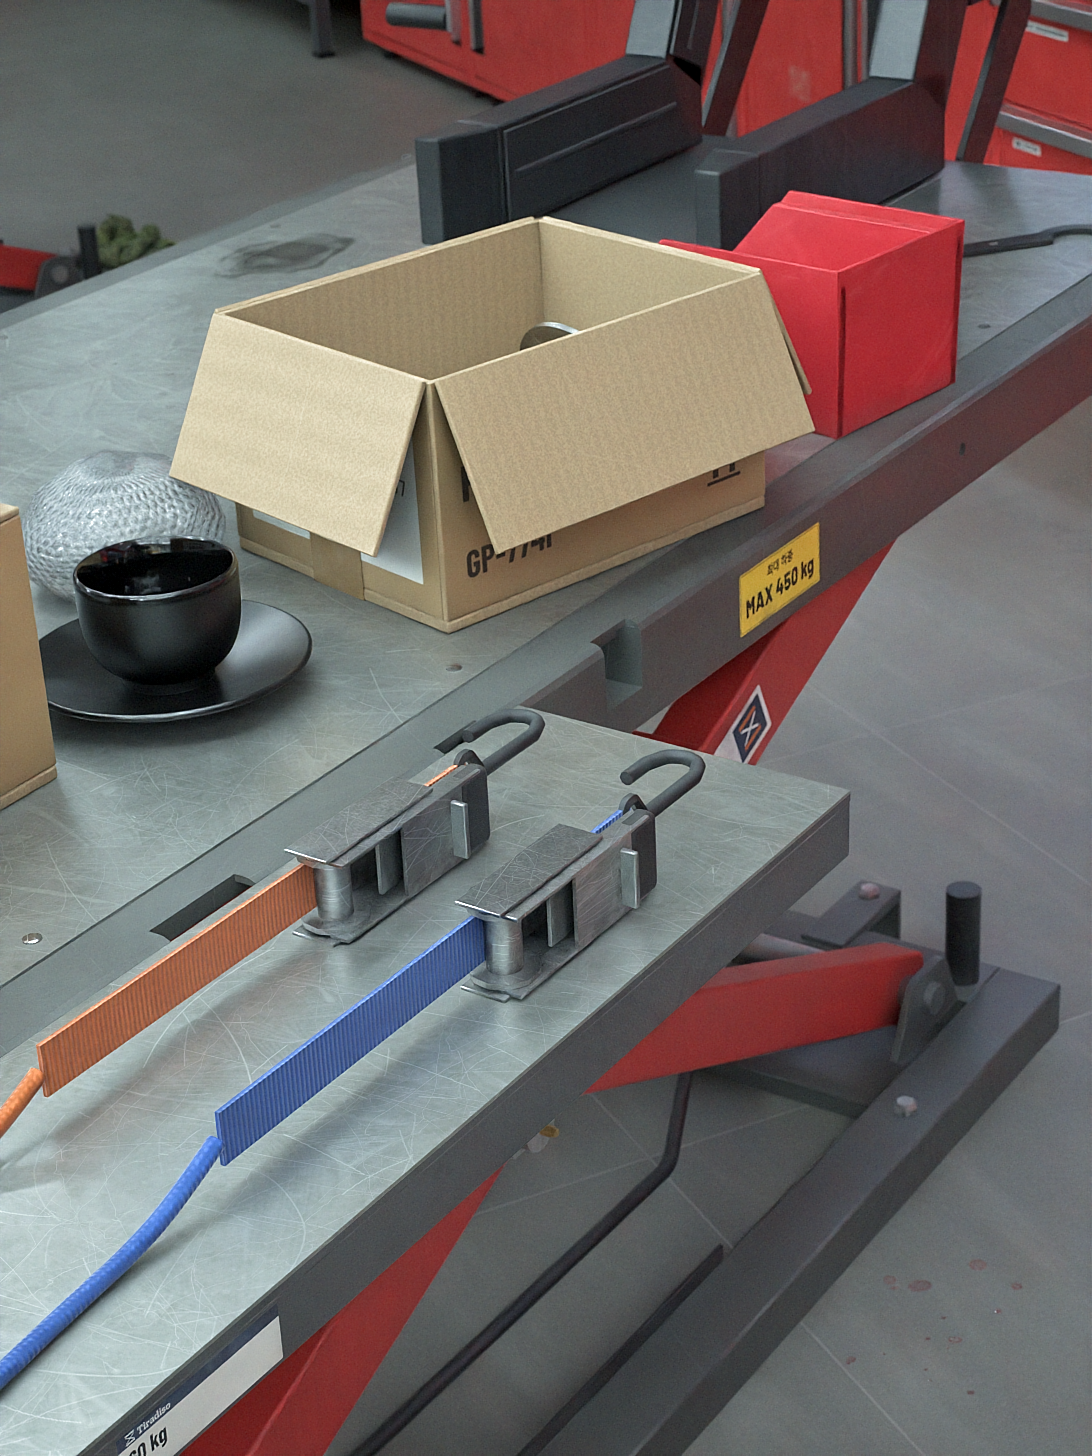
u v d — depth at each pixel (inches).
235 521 67.49
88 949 48.95
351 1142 43.09
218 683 58.04
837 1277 85.05
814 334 69.64
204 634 56.69
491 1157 44.45
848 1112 92.99
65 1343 38.92
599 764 54.50
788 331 70.19
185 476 63.16
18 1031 46.56
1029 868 108.07
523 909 46.12
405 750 55.57
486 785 51.09
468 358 68.86
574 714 59.29
